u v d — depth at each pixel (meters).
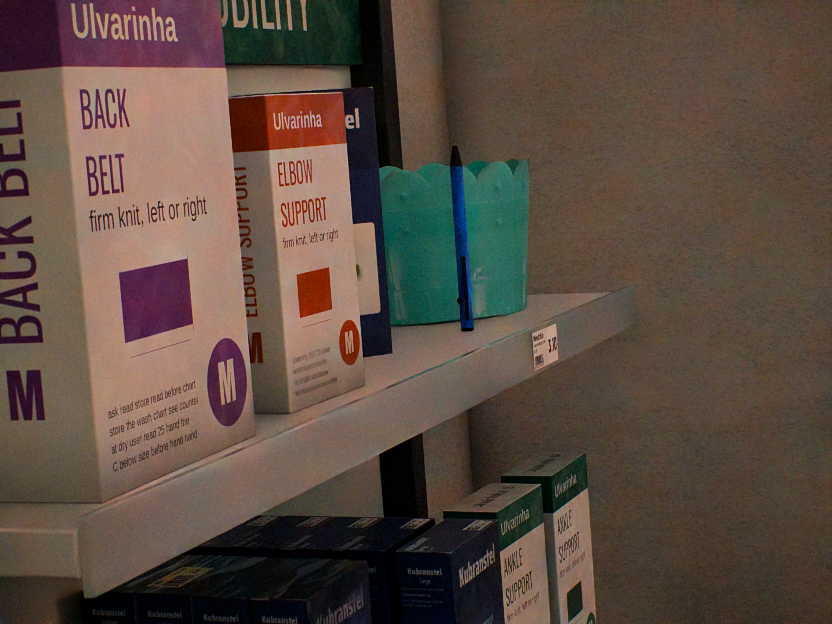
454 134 1.927
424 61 1.872
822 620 1.842
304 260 1.048
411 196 1.410
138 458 0.843
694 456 1.872
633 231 1.866
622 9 1.840
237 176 1.024
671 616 1.904
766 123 1.799
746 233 1.821
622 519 1.910
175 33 0.891
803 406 1.822
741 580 1.869
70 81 0.796
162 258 0.871
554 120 1.883
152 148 0.865
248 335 1.034
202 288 0.910
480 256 1.433
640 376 1.883
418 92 1.854
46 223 0.803
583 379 1.907
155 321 0.863
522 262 1.476
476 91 1.911
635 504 1.903
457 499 1.927
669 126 1.837
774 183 1.804
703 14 1.809
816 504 1.829
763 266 1.819
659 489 1.891
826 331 1.803
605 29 1.850
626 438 1.897
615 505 1.911
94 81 0.816
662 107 1.837
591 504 1.922
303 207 1.049
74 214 0.797
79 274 0.800
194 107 0.908
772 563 1.855
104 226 0.820
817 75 1.774
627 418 1.894
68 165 0.795
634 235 1.866
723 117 1.815
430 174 1.588
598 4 1.849
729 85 1.809
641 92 1.844
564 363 1.913
